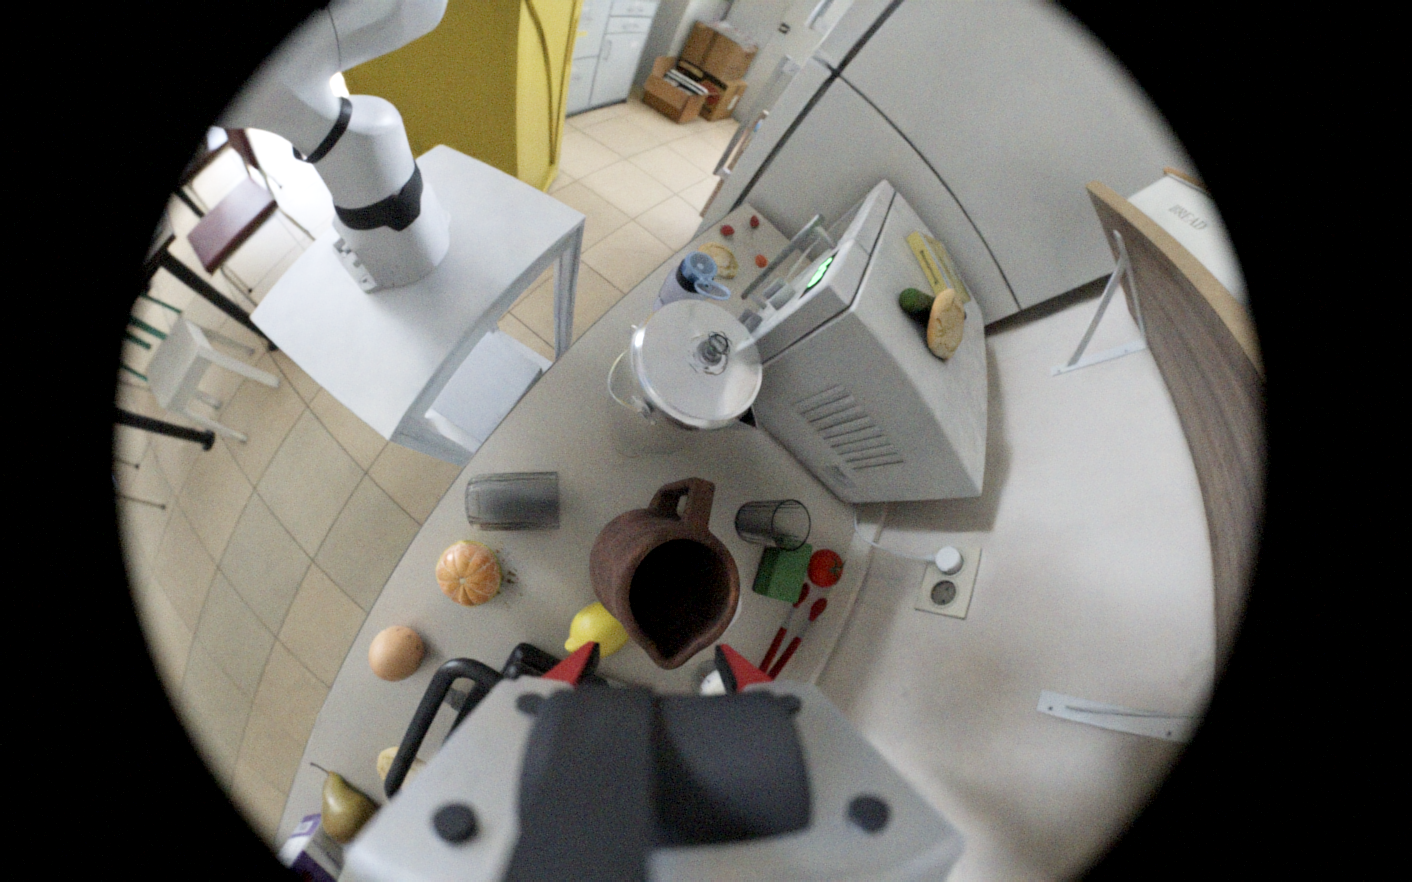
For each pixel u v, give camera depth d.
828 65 0.314
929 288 0.337
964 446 0.296
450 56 0.406
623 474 0.401
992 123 0.223
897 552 0.437
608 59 1.172
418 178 0.226
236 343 0.520
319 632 0.658
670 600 0.340
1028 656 0.202
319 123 0.082
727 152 0.548
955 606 0.316
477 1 0.269
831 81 0.320
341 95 0.084
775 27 1.258
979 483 0.306
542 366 1.082
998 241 0.365
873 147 0.377
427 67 0.411
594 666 0.093
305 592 0.664
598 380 0.406
